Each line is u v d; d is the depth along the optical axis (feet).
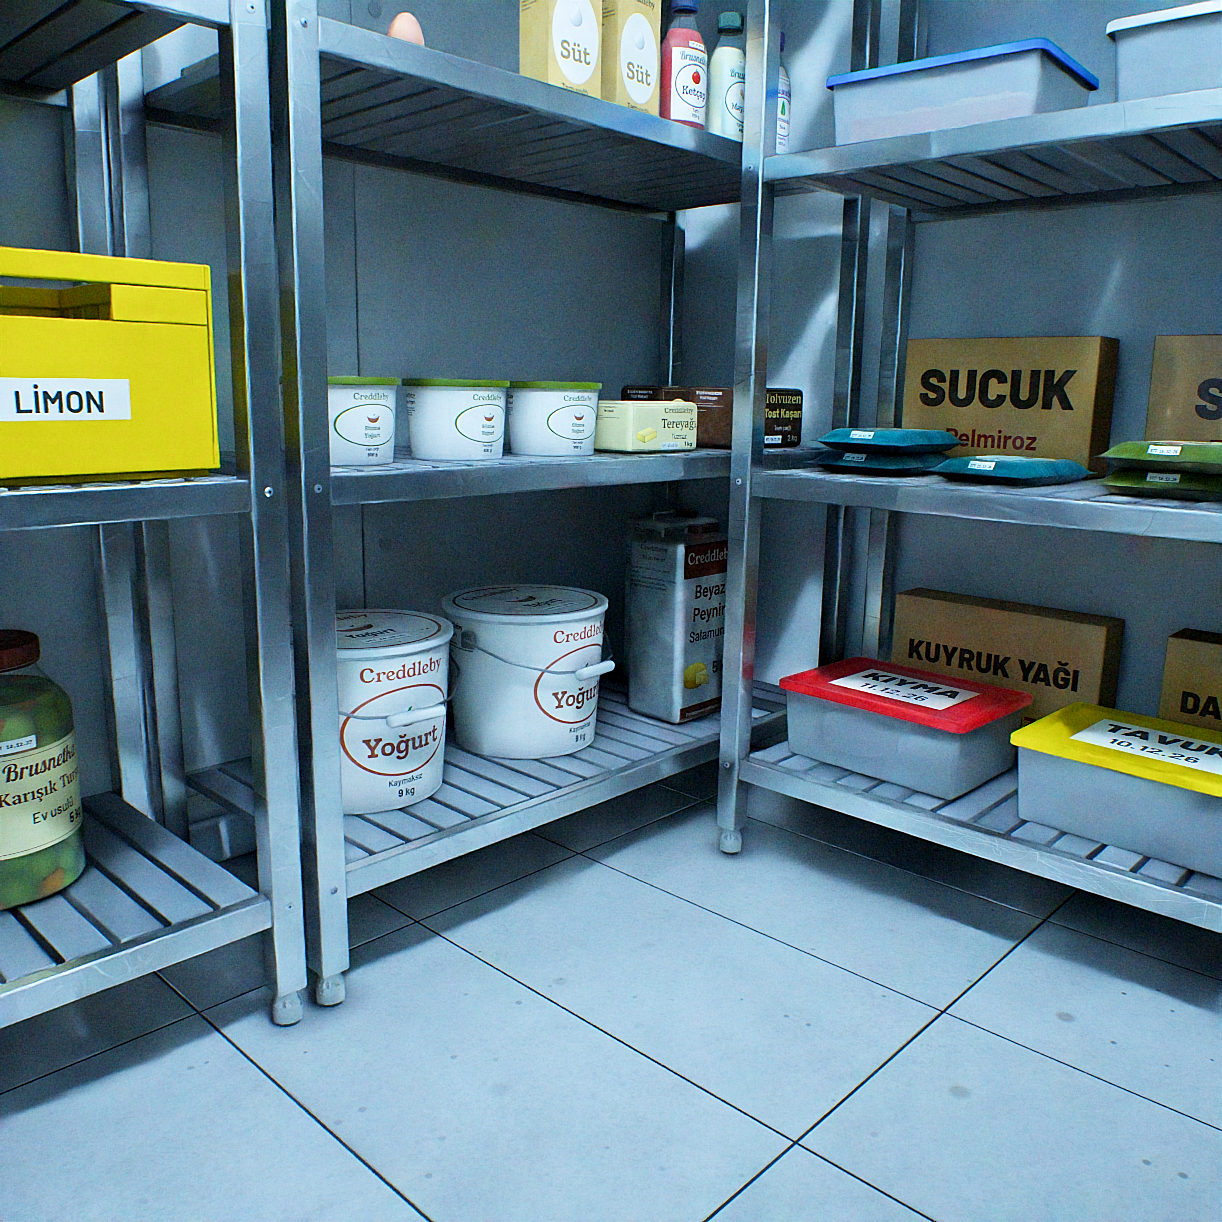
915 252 5.739
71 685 4.477
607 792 4.868
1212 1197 2.996
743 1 6.271
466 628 4.988
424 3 5.225
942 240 5.624
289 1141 3.184
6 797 3.413
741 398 4.842
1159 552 5.076
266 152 3.213
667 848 5.336
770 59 4.537
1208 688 4.610
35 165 4.069
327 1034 3.730
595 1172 3.087
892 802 4.625
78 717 4.518
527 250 5.955
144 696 4.720
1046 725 4.536
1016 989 4.091
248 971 4.123
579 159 5.117
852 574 6.286
